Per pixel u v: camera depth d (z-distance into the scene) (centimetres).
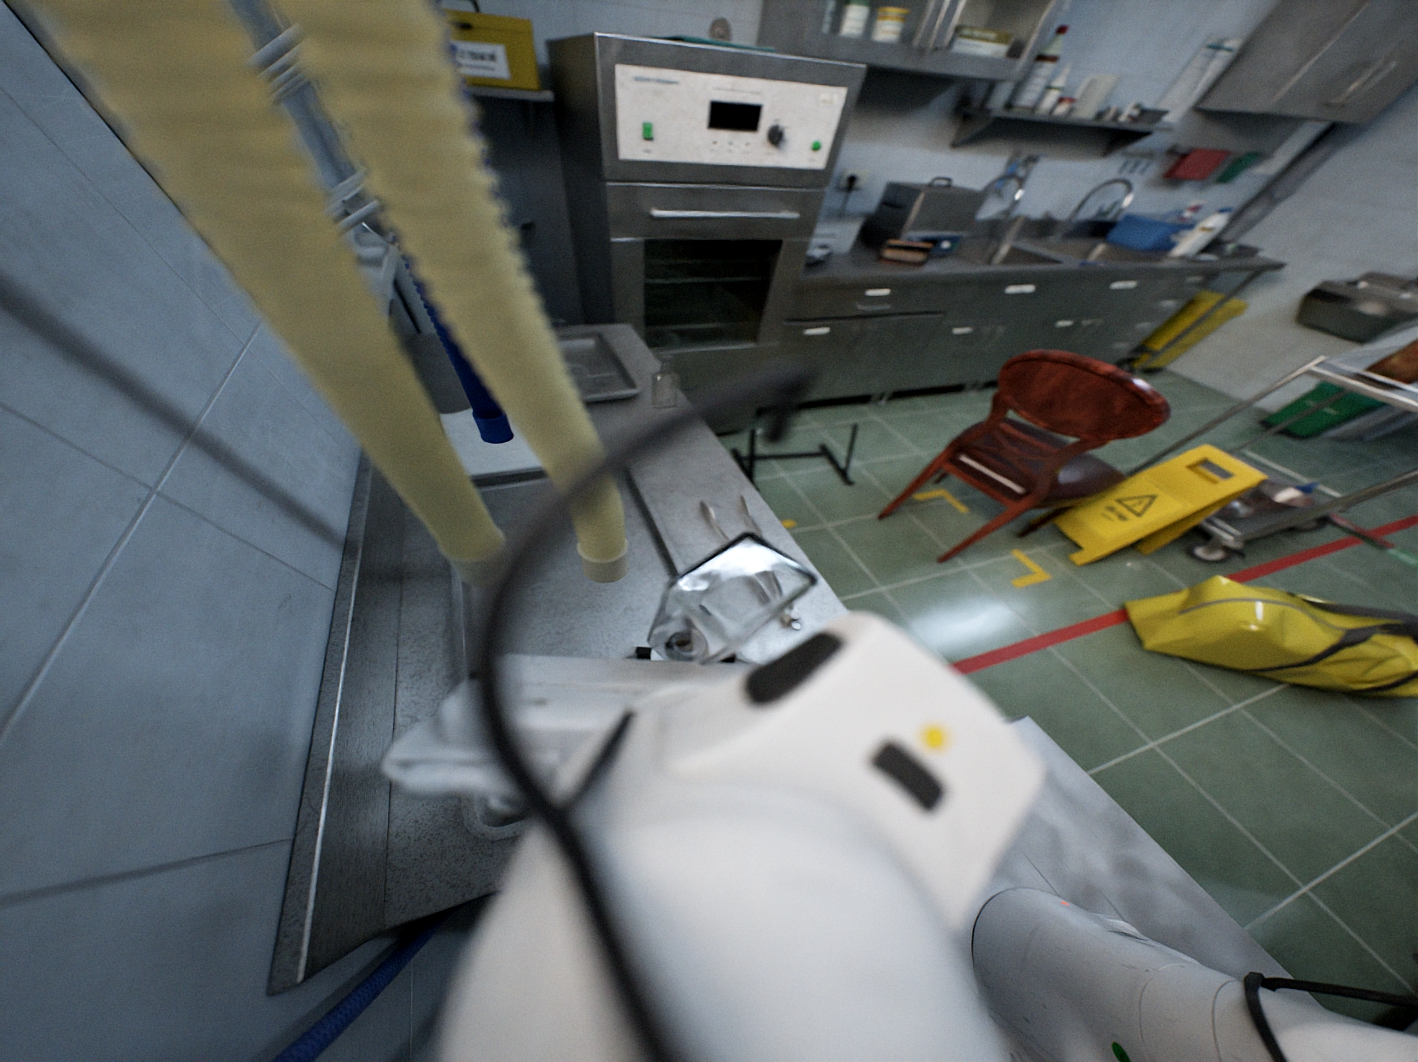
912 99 168.7
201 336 35.6
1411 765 127.5
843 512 188.6
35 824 17.7
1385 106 219.3
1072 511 177.6
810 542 174.6
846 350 198.5
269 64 35.6
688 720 10.4
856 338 198.5
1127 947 30.9
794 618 52.1
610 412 86.0
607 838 7.3
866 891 6.7
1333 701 140.4
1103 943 31.8
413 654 48.4
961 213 176.9
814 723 9.3
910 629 148.8
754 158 114.1
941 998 5.6
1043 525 186.8
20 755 17.9
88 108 31.3
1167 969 28.0
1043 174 211.5
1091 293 217.2
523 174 155.2
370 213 45.6
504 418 38.3
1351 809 117.9
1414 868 109.2
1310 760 126.5
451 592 54.4
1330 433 266.7
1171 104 198.3
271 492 38.4
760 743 8.9
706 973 5.1
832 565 166.8
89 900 18.6
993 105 168.8
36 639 19.5
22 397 21.8
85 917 18.3
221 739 26.8
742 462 205.0
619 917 5.2
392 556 54.6
